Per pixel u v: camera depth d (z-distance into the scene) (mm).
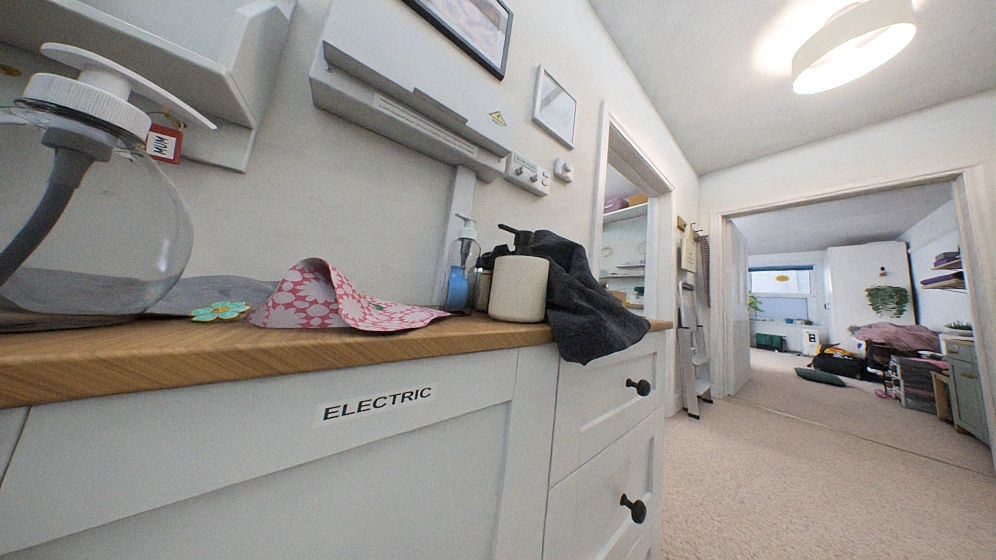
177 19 272
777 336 3969
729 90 1229
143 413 94
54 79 105
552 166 733
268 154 326
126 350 88
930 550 653
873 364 2279
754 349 4037
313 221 355
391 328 148
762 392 1862
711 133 1538
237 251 305
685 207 1735
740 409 1506
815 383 2225
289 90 342
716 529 669
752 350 3914
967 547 670
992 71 1048
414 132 402
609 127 1009
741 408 1523
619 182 2246
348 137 387
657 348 468
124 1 250
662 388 479
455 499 188
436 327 193
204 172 289
